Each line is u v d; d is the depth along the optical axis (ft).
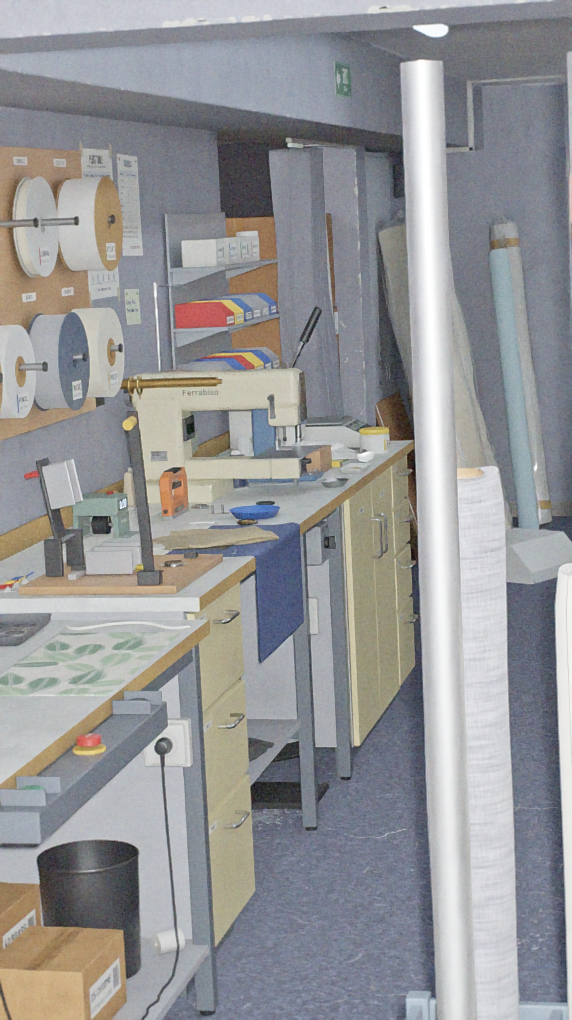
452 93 33.189
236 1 10.680
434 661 6.425
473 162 37.102
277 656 20.943
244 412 23.959
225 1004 15.040
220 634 15.550
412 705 23.818
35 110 17.937
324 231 27.677
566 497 37.608
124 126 20.483
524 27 24.928
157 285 20.358
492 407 37.660
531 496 36.022
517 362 36.257
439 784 6.478
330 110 23.495
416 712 23.478
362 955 15.897
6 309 16.874
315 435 23.414
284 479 20.853
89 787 11.139
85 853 14.580
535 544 31.608
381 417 33.199
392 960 15.761
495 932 6.965
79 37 11.134
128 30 10.861
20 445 17.433
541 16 11.198
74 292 18.575
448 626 6.403
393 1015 14.687
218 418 23.895
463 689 6.463
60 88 15.239
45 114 18.190
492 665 6.854
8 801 10.489
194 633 14.180
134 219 20.750
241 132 24.652
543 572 31.266
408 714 23.403
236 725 15.488
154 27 10.801
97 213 17.894
